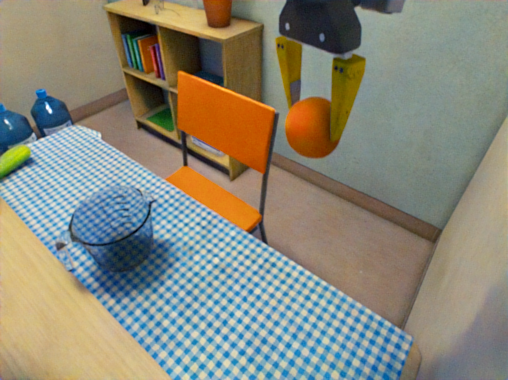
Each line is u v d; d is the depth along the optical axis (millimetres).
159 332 544
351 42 273
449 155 1373
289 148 1954
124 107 2699
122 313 568
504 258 420
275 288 607
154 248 675
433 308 779
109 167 877
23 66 2089
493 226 566
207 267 641
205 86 1076
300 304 583
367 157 1638
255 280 619
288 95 374
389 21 1257
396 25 1249
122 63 2120
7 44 1977
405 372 500
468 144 1303
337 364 507
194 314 568
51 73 2240
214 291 602
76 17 2229
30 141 2071
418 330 847
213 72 2014
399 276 1496
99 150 936
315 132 338
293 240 1653
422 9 1169
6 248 674
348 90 290
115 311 571
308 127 338
